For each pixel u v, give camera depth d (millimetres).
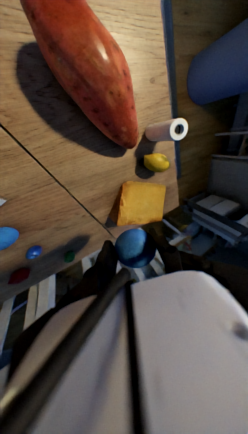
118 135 172
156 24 168
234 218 1699
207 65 800
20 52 128
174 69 865
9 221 207
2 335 329
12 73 132
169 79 884
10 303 390
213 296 51
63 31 87
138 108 214
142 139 248
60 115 169
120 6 145
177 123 185
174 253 90
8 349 1698
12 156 167
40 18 85
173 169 343
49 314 73
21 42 125
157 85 209
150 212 326
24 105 148
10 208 198
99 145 214
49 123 168
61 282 1266
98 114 142
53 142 181
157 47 182
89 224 297
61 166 202
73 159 206
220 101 1229
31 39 127
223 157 1640
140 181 305
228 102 1290
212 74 806
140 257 110
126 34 159
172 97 964
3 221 203
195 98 1028
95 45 94
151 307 52
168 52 795
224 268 74
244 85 774
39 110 157
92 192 256
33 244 252
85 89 116
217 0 779
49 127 170
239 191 1593
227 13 845
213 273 72
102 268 100
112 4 141
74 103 170
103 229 331
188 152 1392
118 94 124
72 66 101
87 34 90
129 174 278
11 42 123
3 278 259
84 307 60
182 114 1092
